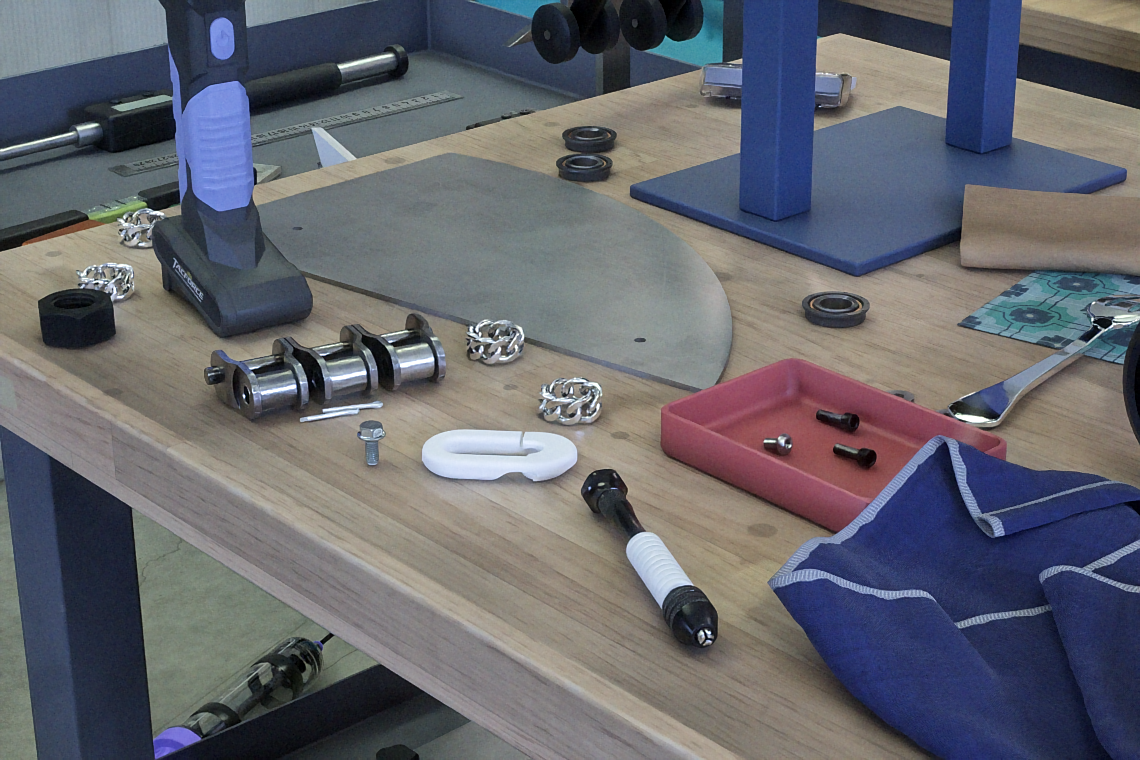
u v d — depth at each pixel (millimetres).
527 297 1187
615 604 893
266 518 974
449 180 1364
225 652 2635
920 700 798
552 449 1000
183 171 1161
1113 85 1909
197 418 1057
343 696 2208
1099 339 1117
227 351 1131
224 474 1002
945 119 1453
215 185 1147
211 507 1008
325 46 1964
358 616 938
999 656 849
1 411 1149
